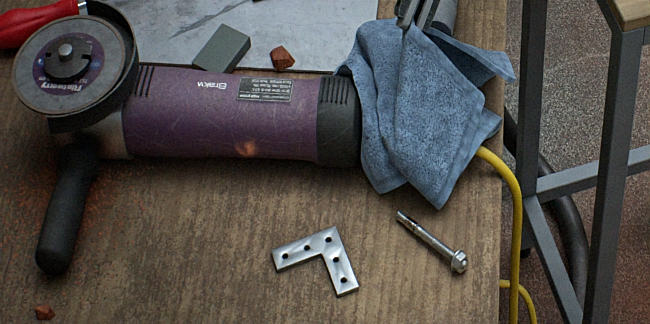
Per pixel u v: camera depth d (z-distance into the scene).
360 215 1.090
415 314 1.026
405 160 1.061
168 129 1.081
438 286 1.044
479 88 1.192
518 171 1.969
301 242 1.063
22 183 1.095
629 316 2.013
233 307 1.022
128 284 1.031
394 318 1.022
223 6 1.247
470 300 1.036
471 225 1.087
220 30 1.208
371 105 1.094
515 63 2.374
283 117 1.083
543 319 2.005
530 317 1.585
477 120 1.103
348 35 1.226
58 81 1.063
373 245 1.069
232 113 1.082
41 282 1.027
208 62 1.181
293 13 1.244
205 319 1.013
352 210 1.093
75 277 1.033
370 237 1.075
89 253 1.050
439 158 1.078
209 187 1.103
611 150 1.528
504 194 2.169
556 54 2.392
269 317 1.017
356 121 1.085
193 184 1.104
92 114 1.042
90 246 1.055
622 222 2.137
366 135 1.084
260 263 1.052
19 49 1.204
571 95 2.325
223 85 1.094
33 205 1.080
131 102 1.080
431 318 1.024
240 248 1.061
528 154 1.933
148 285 1.032
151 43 1.210
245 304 1.025
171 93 1.084
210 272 1.044
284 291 1.035
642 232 2.124
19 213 1.073
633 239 2.114
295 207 1.092
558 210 2.112
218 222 1.078
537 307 2.019
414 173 1.068
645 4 1.424
